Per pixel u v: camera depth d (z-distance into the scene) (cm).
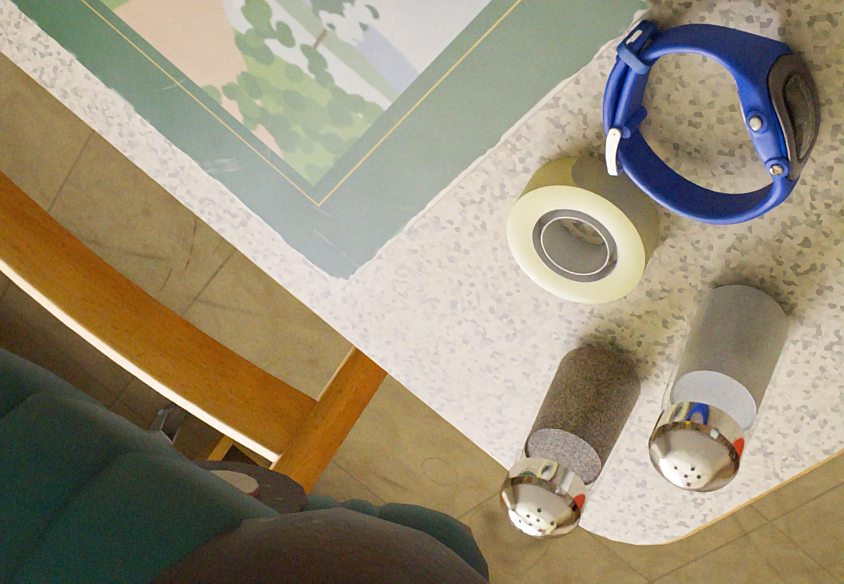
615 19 44.3
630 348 54.4
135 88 56.1
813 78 42.9
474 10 46.5
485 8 46.2
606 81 46.6
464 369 59.5
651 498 59.8
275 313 181.9
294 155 54.8
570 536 186.3
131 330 87.8
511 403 59.6
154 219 180.1
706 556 176.8
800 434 53.4
